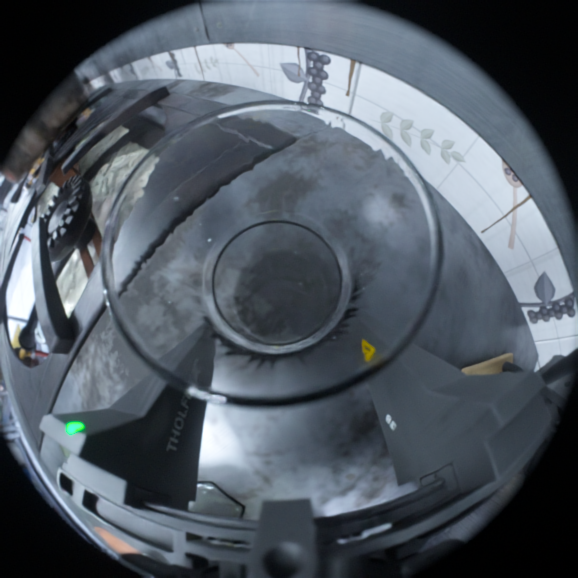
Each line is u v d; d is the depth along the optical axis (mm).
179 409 62
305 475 111
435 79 63
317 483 109
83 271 322
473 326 125
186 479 55
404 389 54
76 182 210
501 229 120
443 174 144
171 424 56
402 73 80
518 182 70
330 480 109
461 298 130
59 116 170
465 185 130
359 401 121
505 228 114
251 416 122
